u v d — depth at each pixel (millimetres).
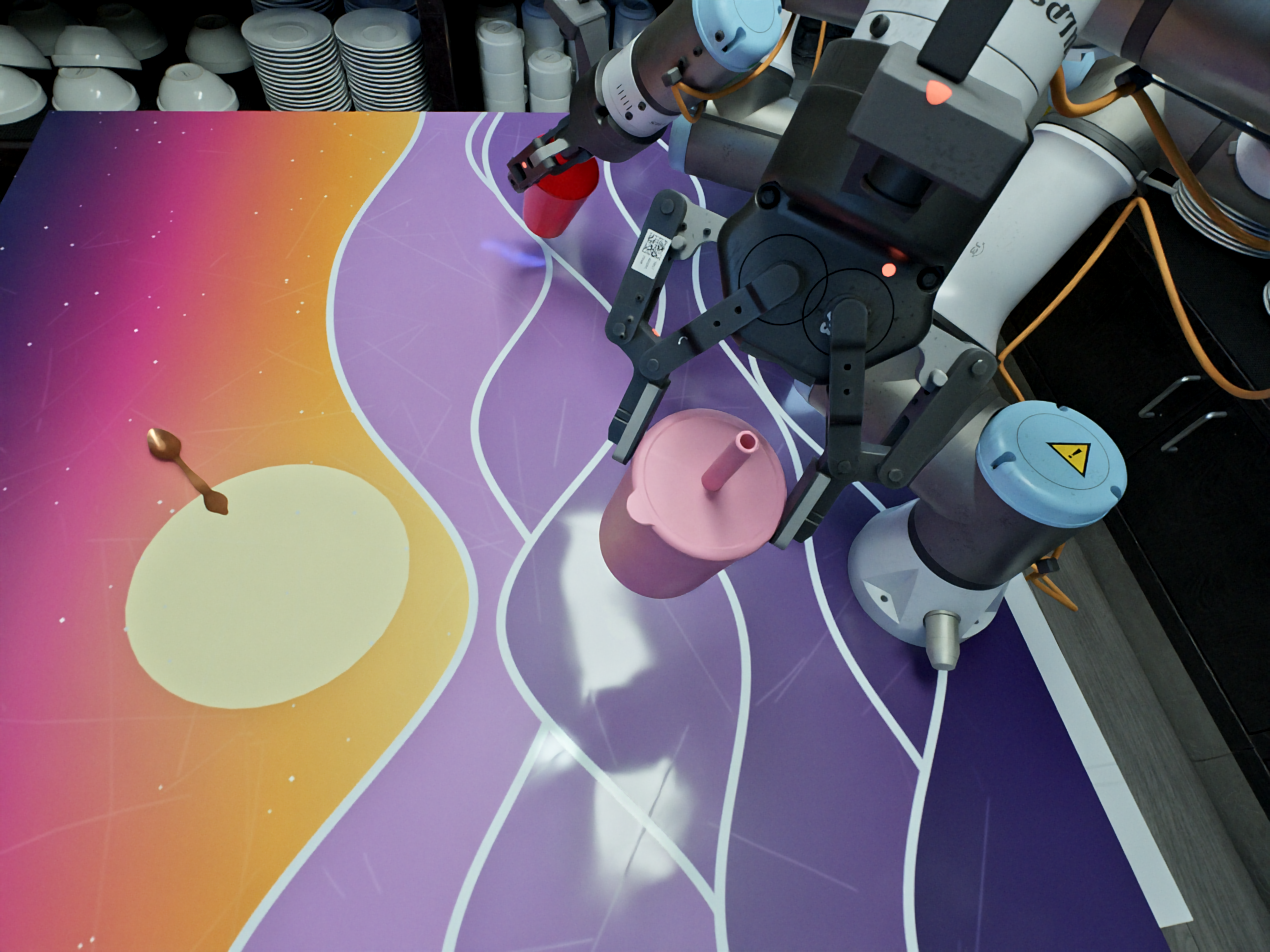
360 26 1182
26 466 578
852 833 485
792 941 447
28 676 490
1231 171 381
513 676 522
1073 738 540
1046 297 1554
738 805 488
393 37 1173
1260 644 1131
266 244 747
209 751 475
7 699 480
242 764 472
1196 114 379
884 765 512
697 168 671
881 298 235
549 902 446
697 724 516
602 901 449
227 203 777
